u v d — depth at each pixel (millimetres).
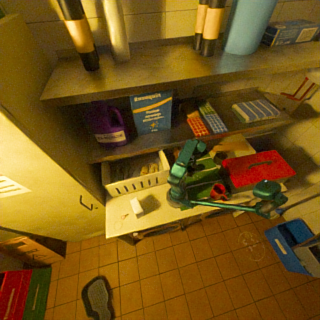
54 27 584
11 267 1416
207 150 1270
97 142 800
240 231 1684
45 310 1333
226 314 1289
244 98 1021
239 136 1362
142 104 671
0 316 978
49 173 599
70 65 605
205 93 1003
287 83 1109
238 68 548
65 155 637
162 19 644
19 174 562
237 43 601
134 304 1342
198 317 1283
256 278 1431
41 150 497
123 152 753
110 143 743
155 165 1144
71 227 1180
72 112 807
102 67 585
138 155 1226
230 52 635
